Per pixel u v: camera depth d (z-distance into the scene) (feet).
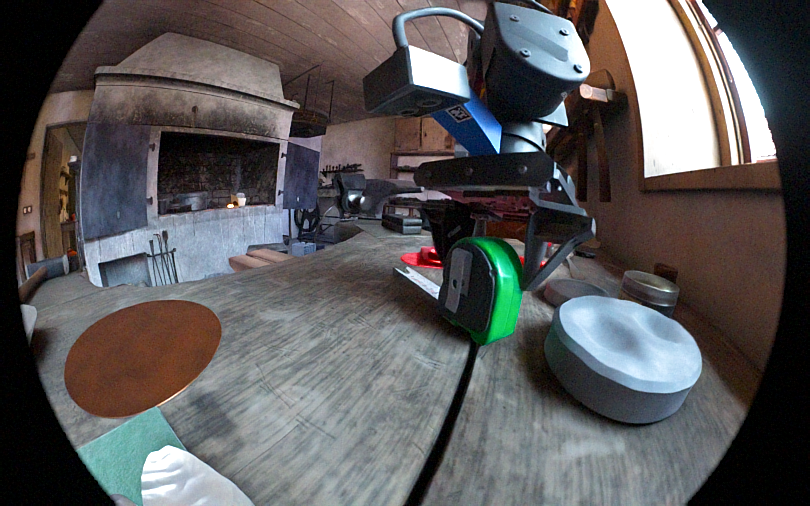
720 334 0.228
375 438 0.262
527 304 0.714
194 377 0.279
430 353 0.476
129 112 2.121
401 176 13.704
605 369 0.248
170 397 0.209
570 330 0.372
